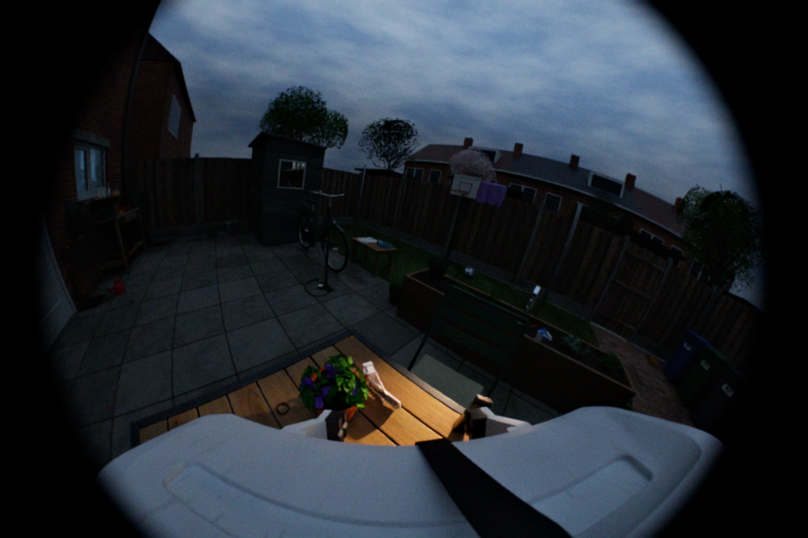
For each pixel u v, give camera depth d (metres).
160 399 0.522
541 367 1.177
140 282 1.211
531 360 1.230
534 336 1.341
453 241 4.293
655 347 1.750
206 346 1.039
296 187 3.169
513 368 1.332
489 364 1.472
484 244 4.072
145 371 0.581
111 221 0.898
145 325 0.853
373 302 2.243
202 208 2.935
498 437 0.056
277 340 1.370
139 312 0.908
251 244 3.132
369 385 0.481
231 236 3.328
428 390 0.517
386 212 5.706
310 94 4.136
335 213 5.971
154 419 0.166
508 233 3.677
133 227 1.553
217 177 2.944
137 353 0.629
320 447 0.053
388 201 5.571
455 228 4.164
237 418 0.058
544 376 1.163
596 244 2.544
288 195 3.123
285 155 2.736
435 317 0.922
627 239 2.079
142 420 0.142
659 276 1.698
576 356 1.127
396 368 0.579
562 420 0.054
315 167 3.280
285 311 1.728
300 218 3.305
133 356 0.588
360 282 2.645
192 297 1.427
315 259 3.076
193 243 2.596
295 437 0.057
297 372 0.478
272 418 0.331
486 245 4.016
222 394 0.326
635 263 2.035
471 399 0.731
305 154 3.004
